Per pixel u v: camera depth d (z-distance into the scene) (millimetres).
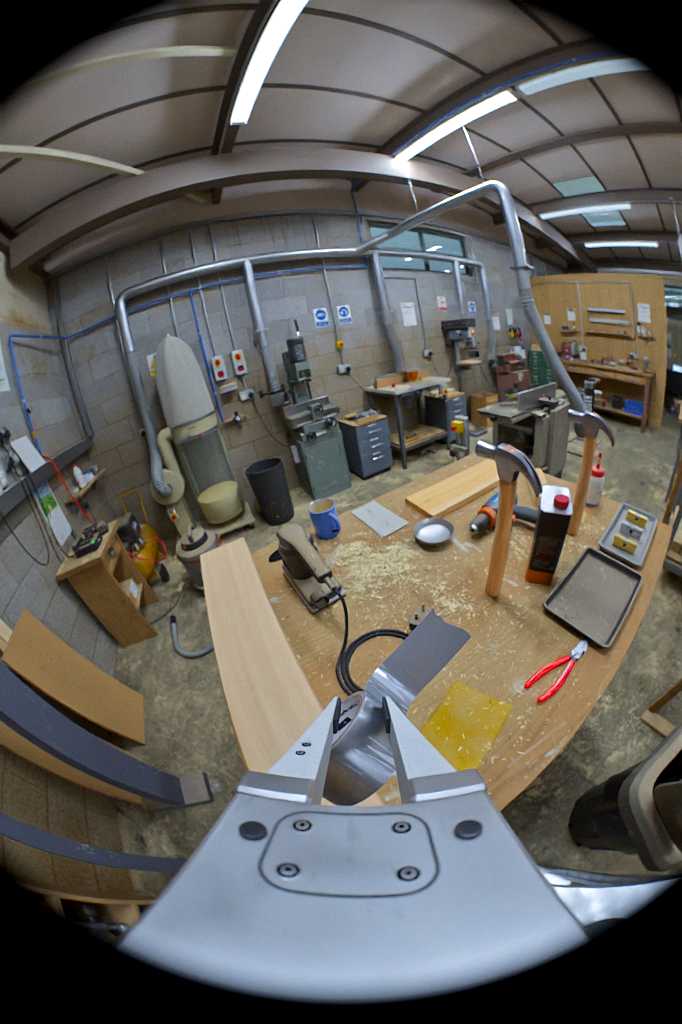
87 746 421
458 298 3296
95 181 767
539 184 1894
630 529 530
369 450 2984
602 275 2619
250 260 2085
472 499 877
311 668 485
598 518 641
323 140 1368
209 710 1117
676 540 966
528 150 1262
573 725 256
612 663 310
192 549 1790
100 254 1459
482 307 3683
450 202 1528
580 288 3106
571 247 3144
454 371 3815
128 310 1833
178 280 1894
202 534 1859
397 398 2825
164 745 899
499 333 4017
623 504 623
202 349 2307
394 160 1591
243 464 2921
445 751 299
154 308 1986
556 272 4354
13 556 810
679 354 2967
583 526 635
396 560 714
